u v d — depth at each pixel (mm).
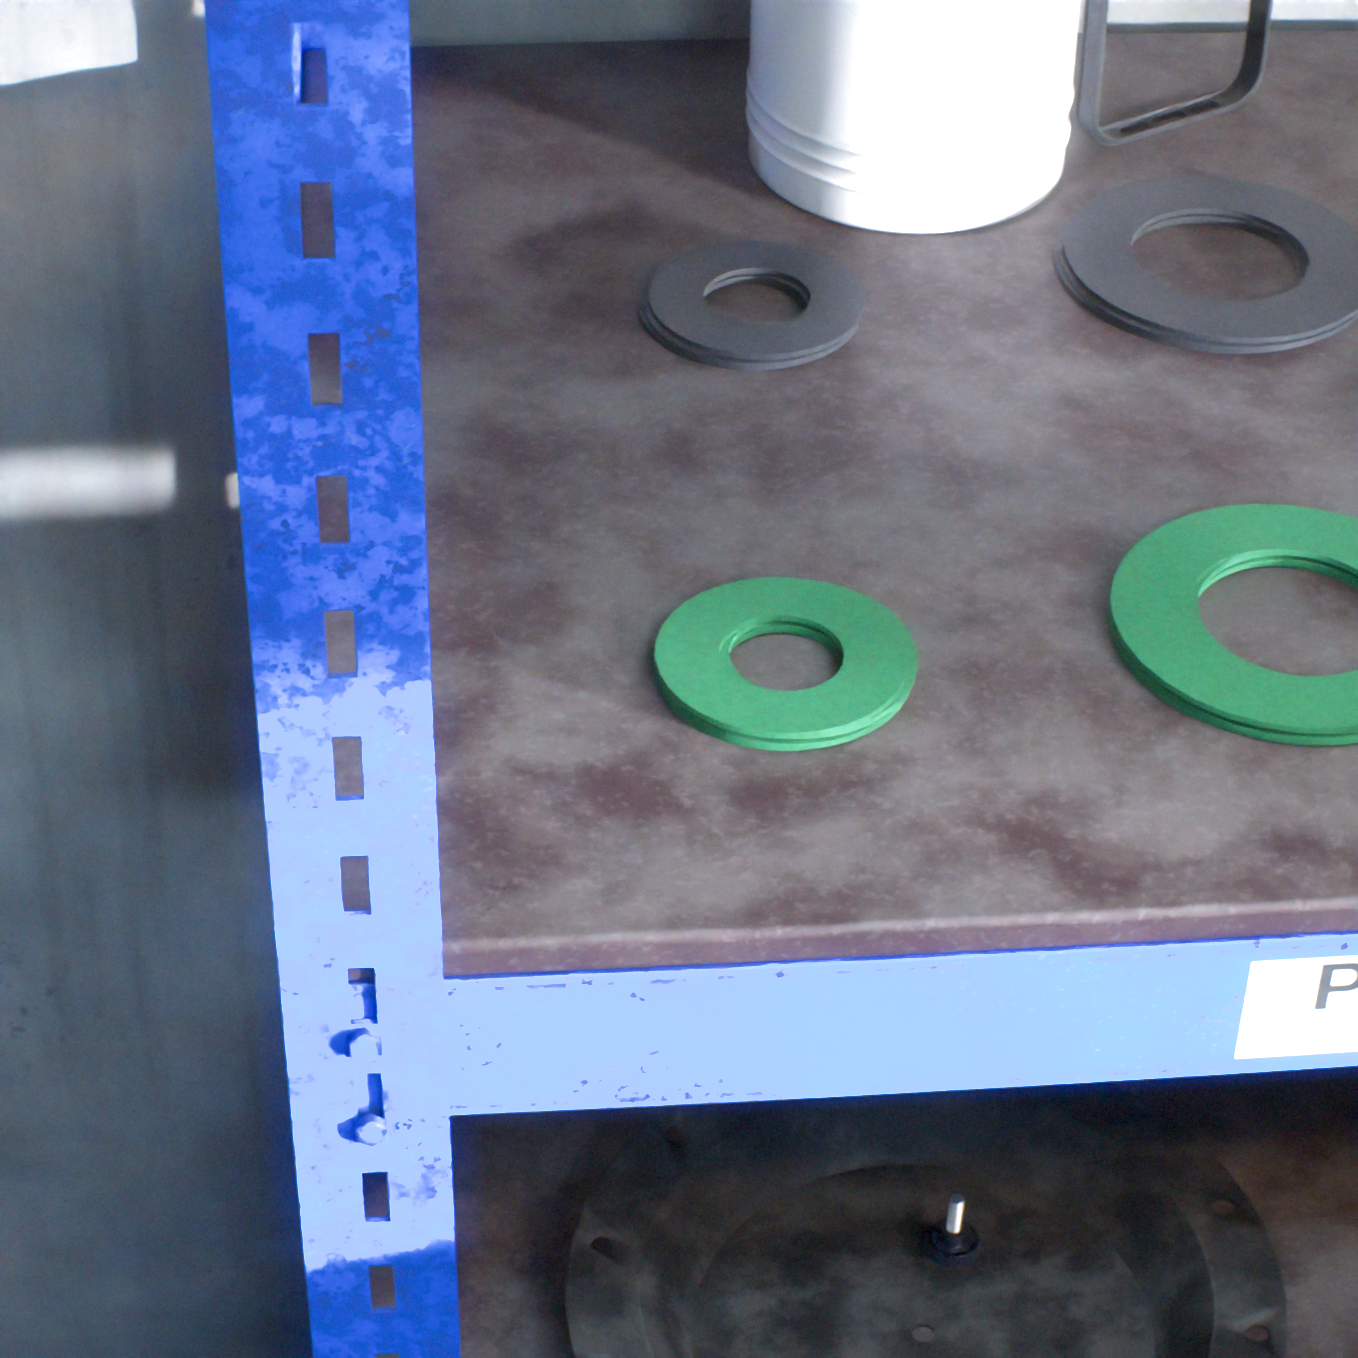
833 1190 1307
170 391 1324
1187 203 1127
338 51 675
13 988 1518
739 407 1032
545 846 866
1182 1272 1249
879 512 988
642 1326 1216
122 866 1477
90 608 1387
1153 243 1117
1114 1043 877
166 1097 1570
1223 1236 1255
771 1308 1257
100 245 1279
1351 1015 878
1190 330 1062
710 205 1131
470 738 901
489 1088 868
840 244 1111
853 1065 874
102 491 1351
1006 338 1066
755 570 964
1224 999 871
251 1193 1615
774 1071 872
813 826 874
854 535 978
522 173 1146
